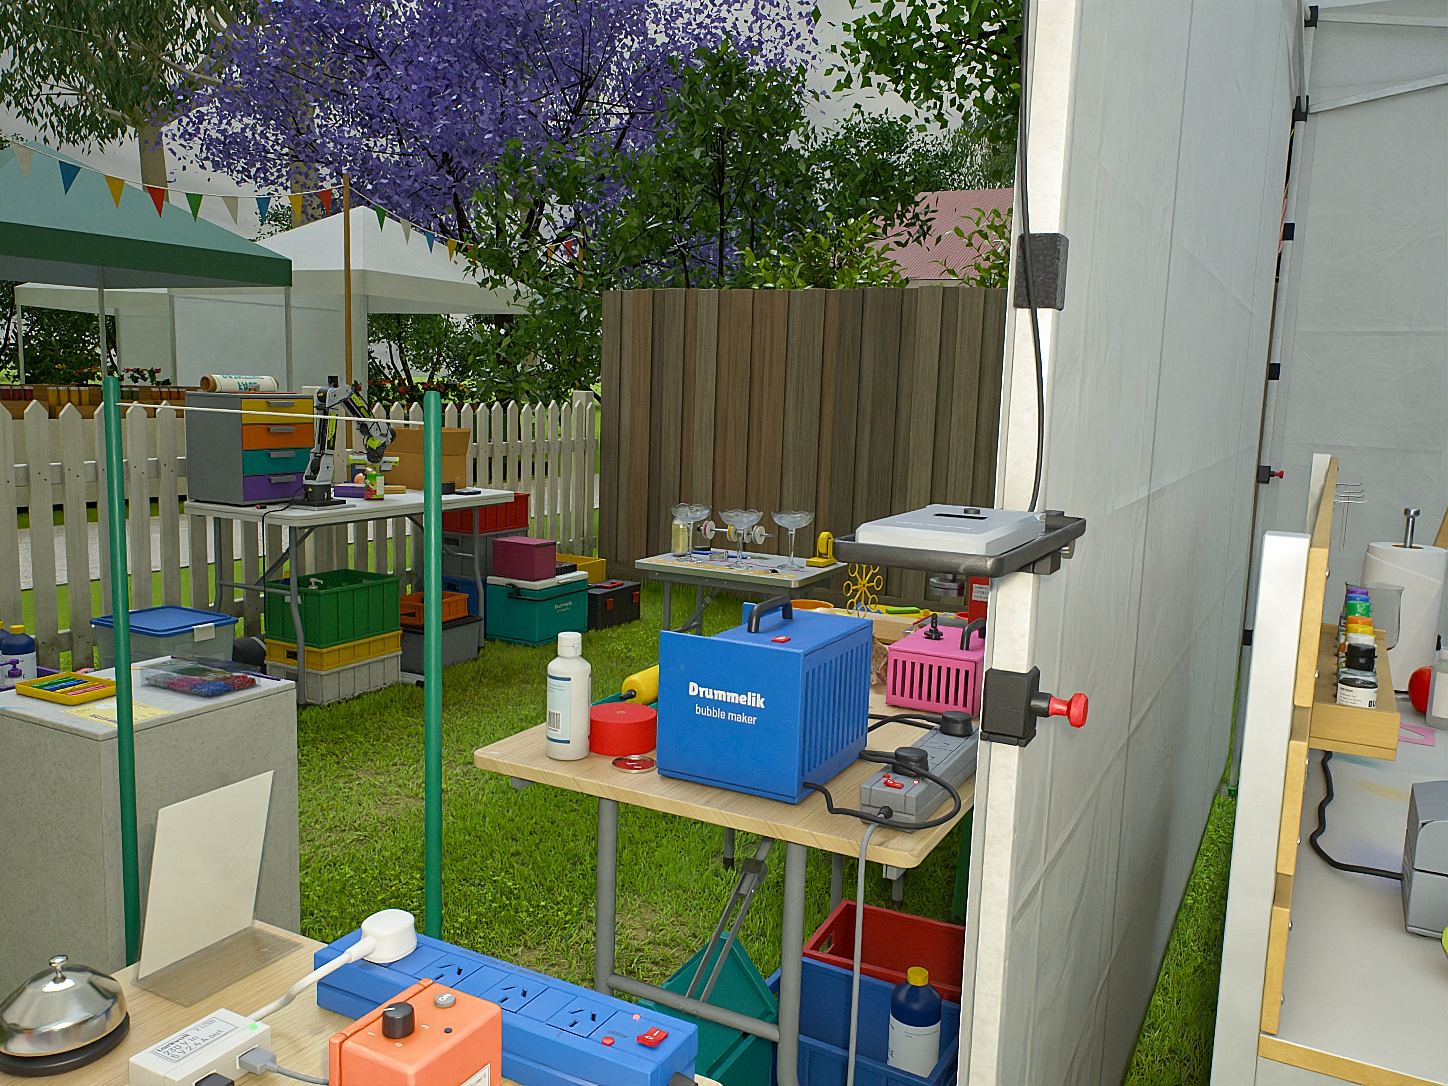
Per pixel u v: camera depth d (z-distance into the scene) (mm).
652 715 1519
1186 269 1621
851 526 6051
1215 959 2544
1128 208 1177
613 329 6601
